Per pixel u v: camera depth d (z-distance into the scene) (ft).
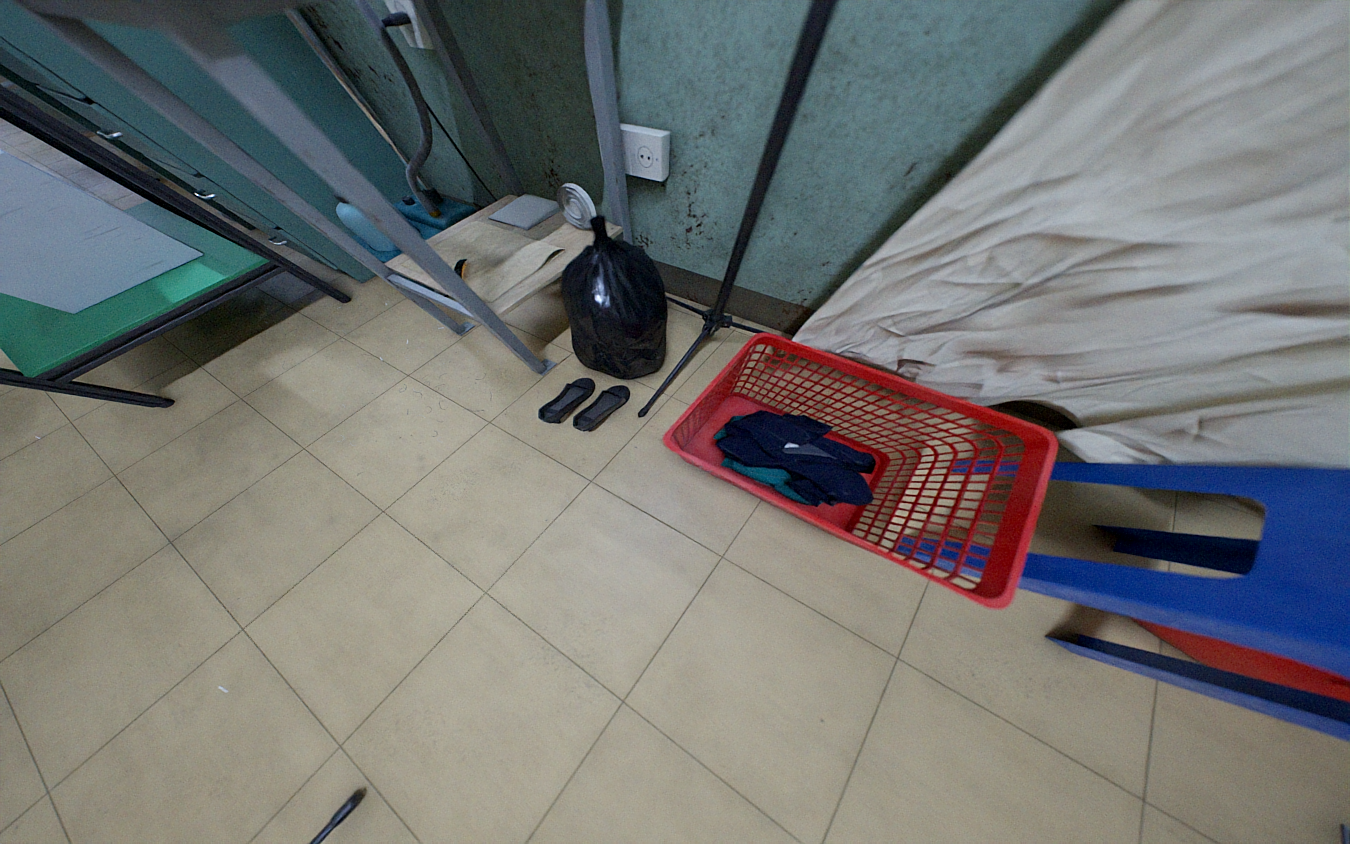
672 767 1.615
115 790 1.686
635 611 1.955
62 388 2.432
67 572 2.259
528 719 1.736
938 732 1.624
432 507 2.346
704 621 1.911
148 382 3.116
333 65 2.060
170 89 2.096
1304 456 1.087
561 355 2.997
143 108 2.069
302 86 2.487
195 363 3.209
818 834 1.481
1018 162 0.850
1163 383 1.396
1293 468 1.080
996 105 1.170
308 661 1.921
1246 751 1.535
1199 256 0.879
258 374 3.089
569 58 1.741
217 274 2.734
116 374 3.194
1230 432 1.198
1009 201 0.982
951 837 1.455
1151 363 1.157
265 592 2.123
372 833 1.560
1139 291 1.002
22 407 3.046
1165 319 1.021
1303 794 1.461
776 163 1.212
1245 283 0.865
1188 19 0.593
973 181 0.897
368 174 3.119
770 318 2.895
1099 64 0.647
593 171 2.365
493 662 1.869
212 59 0.757
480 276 2.192
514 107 2.198
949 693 1.694
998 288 1.261
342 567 2.174
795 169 1.689
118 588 2.187
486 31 1.828
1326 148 0.670
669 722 1.699
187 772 1.706
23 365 2.308
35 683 1.942
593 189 2.528
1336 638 0.797
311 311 3.505
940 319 1.504
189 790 1.671
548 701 1.768
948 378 1.729
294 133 0.923
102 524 2.421
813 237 1.985
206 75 2.159
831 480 1.820
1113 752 1.557
